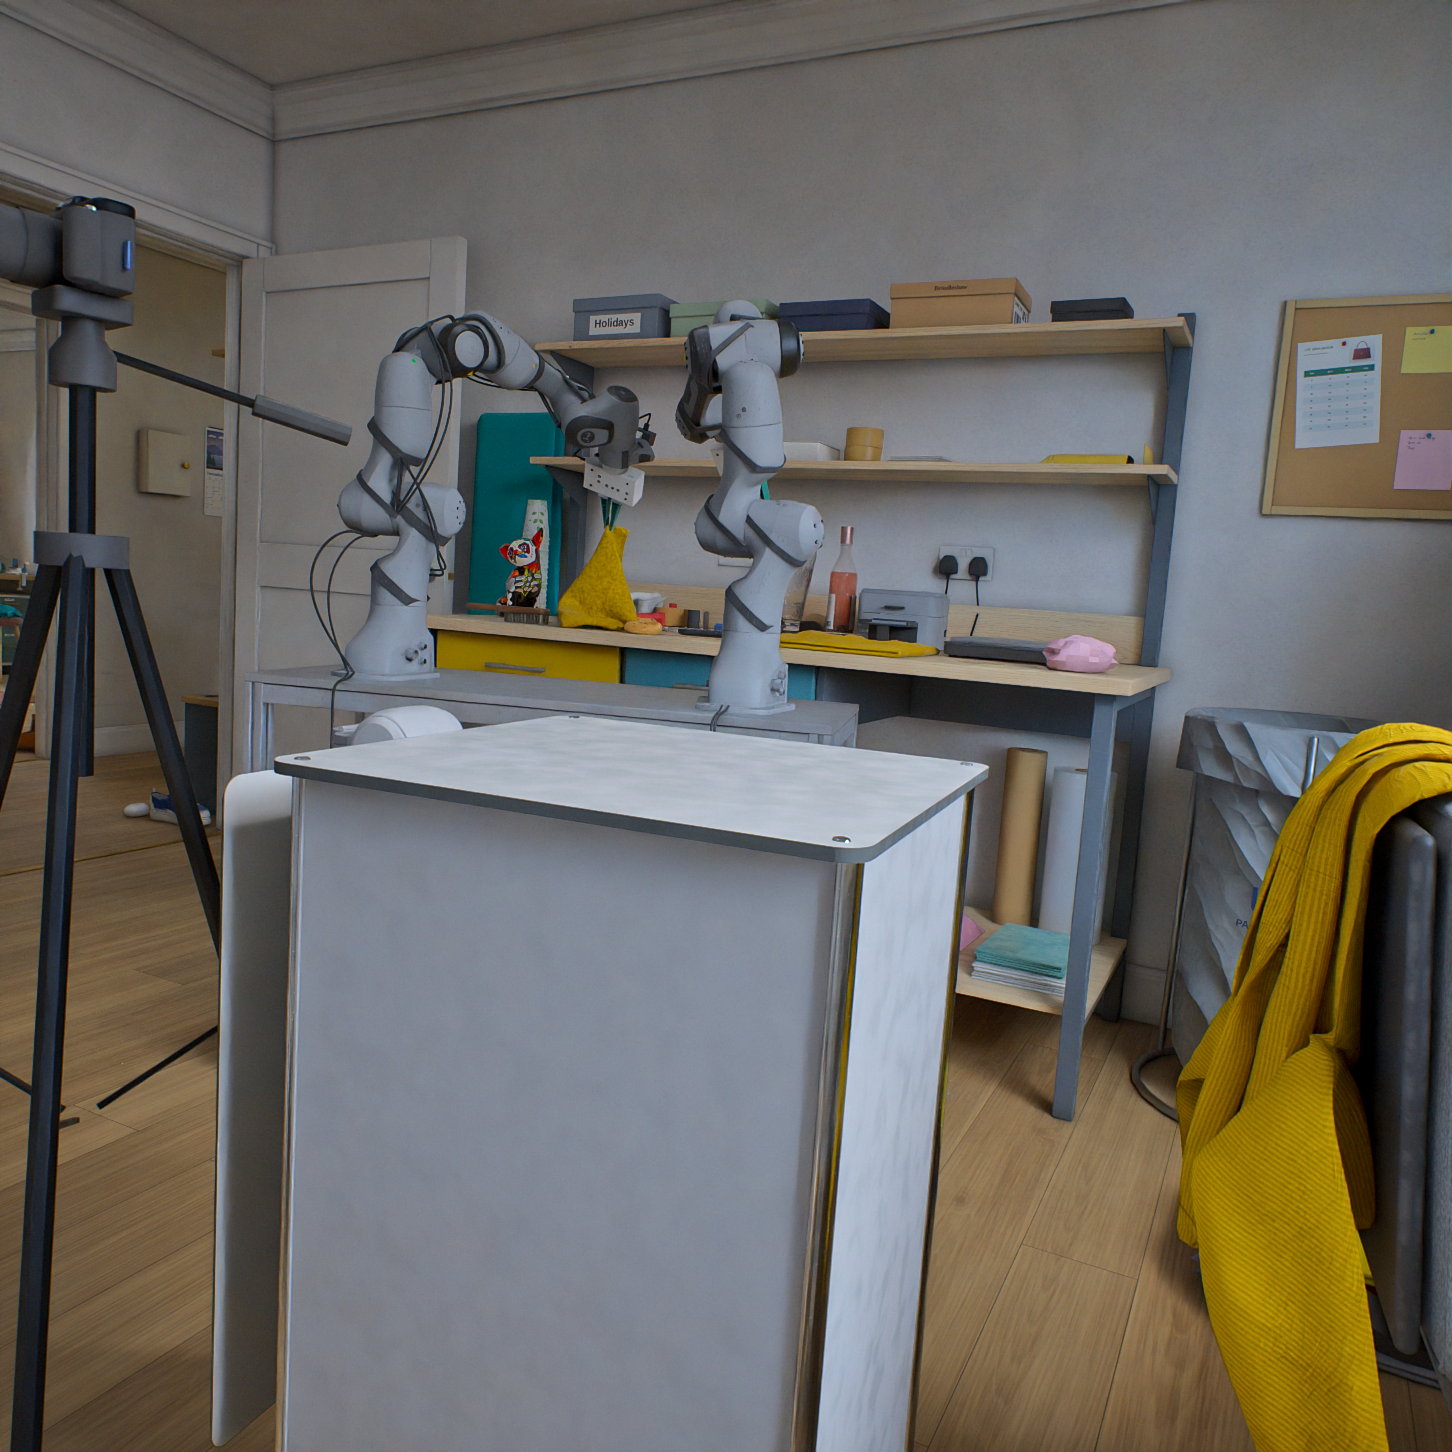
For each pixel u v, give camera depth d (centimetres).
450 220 372.6
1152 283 280.1
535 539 313.4
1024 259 293.1
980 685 299.8
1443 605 257.8
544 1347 79.9
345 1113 85.2
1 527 909.9
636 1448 77.7
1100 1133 227.7
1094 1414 147.7
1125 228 281.9
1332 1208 89.0
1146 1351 161.0
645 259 341.7
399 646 224.0
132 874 362.5
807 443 297.3
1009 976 245.8
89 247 100.2
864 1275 85.4
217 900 121.8
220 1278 95.4
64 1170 188.6
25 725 641.2
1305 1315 90.0
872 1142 83.2
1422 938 84.1
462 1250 82.0
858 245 312.3
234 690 413.6
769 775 91.4
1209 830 238.6
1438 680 259.2
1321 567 268.1
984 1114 232.7
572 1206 78.1
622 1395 77.8
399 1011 82.5
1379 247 258.5
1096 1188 205.8
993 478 288.8
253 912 94.5
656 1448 77.1
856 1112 77.6
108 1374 142.8
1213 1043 117.1
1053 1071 256.8
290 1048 86.2
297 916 85.2
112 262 101.6
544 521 328.3
